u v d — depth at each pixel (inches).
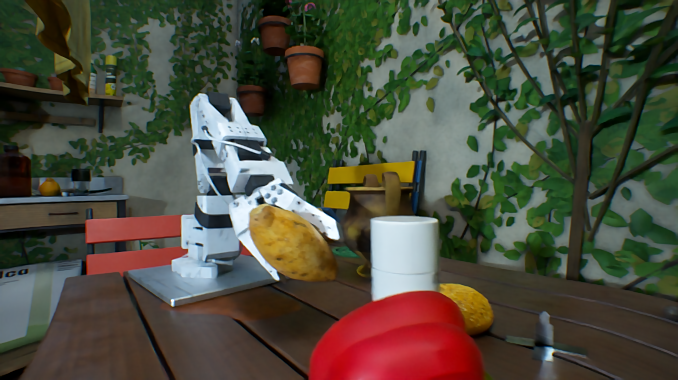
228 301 16.07
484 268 21.53
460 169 36.44
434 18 39.07
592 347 10.62
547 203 29.18
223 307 15.53
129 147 76.19
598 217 24.54
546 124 29.41
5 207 51.58
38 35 24.37
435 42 38.83
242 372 9.80
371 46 47.46
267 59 73.34
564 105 27.99
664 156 21.52
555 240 28.81
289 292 17.35
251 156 15.86
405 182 38.76
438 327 6.50
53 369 10.09
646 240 23.70
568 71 27.62
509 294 16.35
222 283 17.66
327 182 51.50
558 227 28.43
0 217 51.36
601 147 25.72
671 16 21.37
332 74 55.07
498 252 33.07
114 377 9.34
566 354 10.21
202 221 18.31
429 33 39.68
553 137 28.95
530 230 30.60
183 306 15.35
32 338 58.18
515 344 11.14
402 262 9.54
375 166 43.38
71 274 61.33
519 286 17.65
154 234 35.51
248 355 10.85
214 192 18.69
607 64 25.42
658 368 9.94
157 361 10.26
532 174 30.30
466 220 35.89
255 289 17.88
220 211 18.68
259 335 12.48
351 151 51.06
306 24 56.75
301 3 63.32
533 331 12.03
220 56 88.28
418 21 40.99
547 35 29.03
